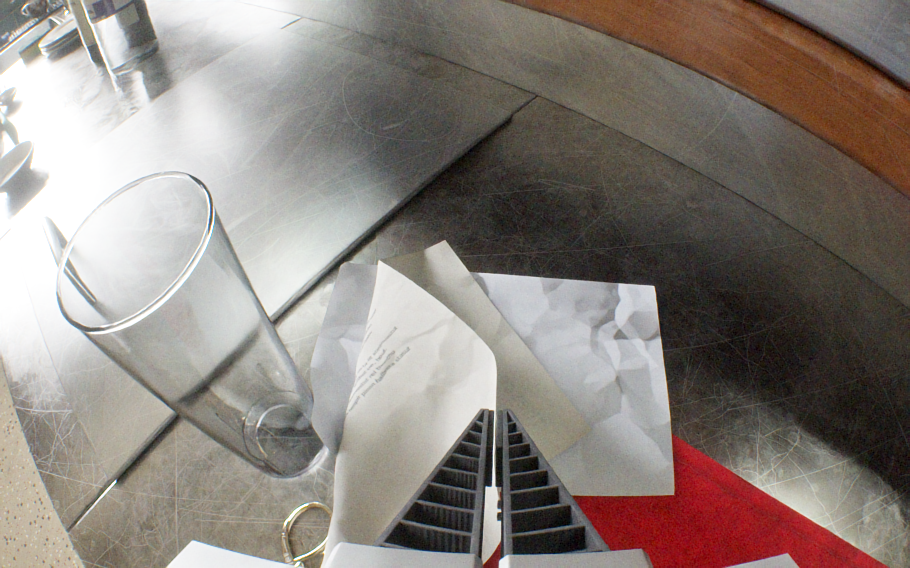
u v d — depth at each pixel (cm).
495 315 28.3
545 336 27.5
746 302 28.8
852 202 27.6
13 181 36.7
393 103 40.6
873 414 23.3
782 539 19.5
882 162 15.6
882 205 25.7
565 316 28.3
